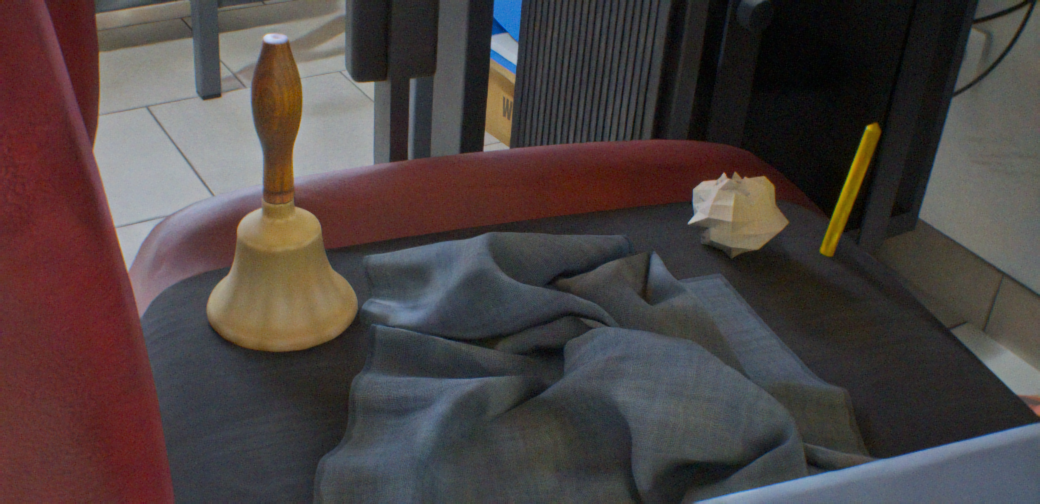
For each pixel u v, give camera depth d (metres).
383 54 0.791
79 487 0.276
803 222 0.792
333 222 0.729
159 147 1.806
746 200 0.719
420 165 0.769
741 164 0.831
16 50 0.222
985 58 1.449
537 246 0.671
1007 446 0.318
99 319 0.264
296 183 0.742
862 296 0.716
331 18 2.284
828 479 0.305
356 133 1.888
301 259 0.625
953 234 1.559
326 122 1.913
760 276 0.724
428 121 1.297
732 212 0.709
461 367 0.616
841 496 0.298
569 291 0.655
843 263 0.748
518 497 0.544
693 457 0.531
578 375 0.564
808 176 1.137
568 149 0.806
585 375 0.561
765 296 0.706
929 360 0.665
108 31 2.167
